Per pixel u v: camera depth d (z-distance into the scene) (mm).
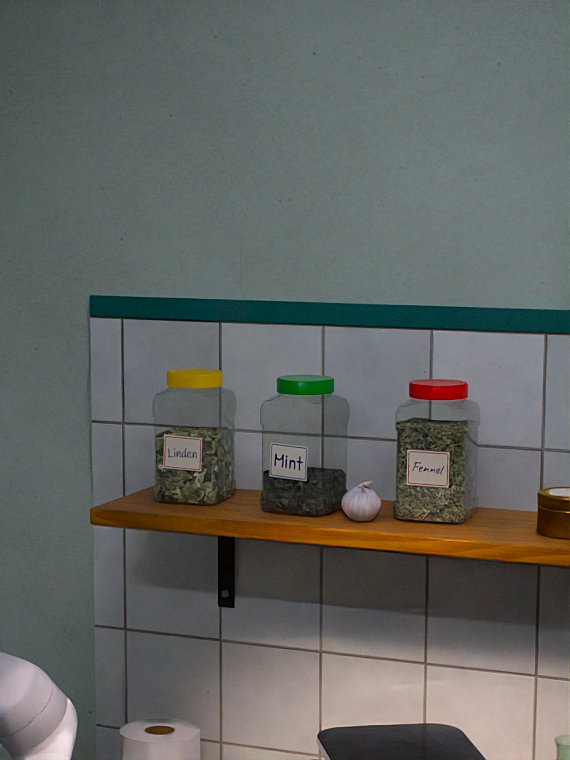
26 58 2508
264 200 2396
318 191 2364
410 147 2304
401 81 2295
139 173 2465
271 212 2395
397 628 2408
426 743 2139
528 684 2345
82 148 2494
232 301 2428
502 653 2353
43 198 2531
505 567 2333
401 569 2392
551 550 2083
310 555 2443
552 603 2315
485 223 2280
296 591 2459
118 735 2610
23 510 2624
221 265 2436
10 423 2610
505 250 2275
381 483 2385
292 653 2476
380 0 2290
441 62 2271
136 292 2495
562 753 2341
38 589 2634
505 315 2278
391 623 2410
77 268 2526
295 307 2392
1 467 2628
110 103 2466
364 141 2328
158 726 2492
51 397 2575
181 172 2439
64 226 2524
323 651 2457
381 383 2363
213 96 2403
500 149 2257
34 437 2597
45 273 2548
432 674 2397
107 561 2573
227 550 2486
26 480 2614
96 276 2516
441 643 2385
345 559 2423
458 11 2252
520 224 2262
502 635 2349
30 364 2581
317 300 2388
